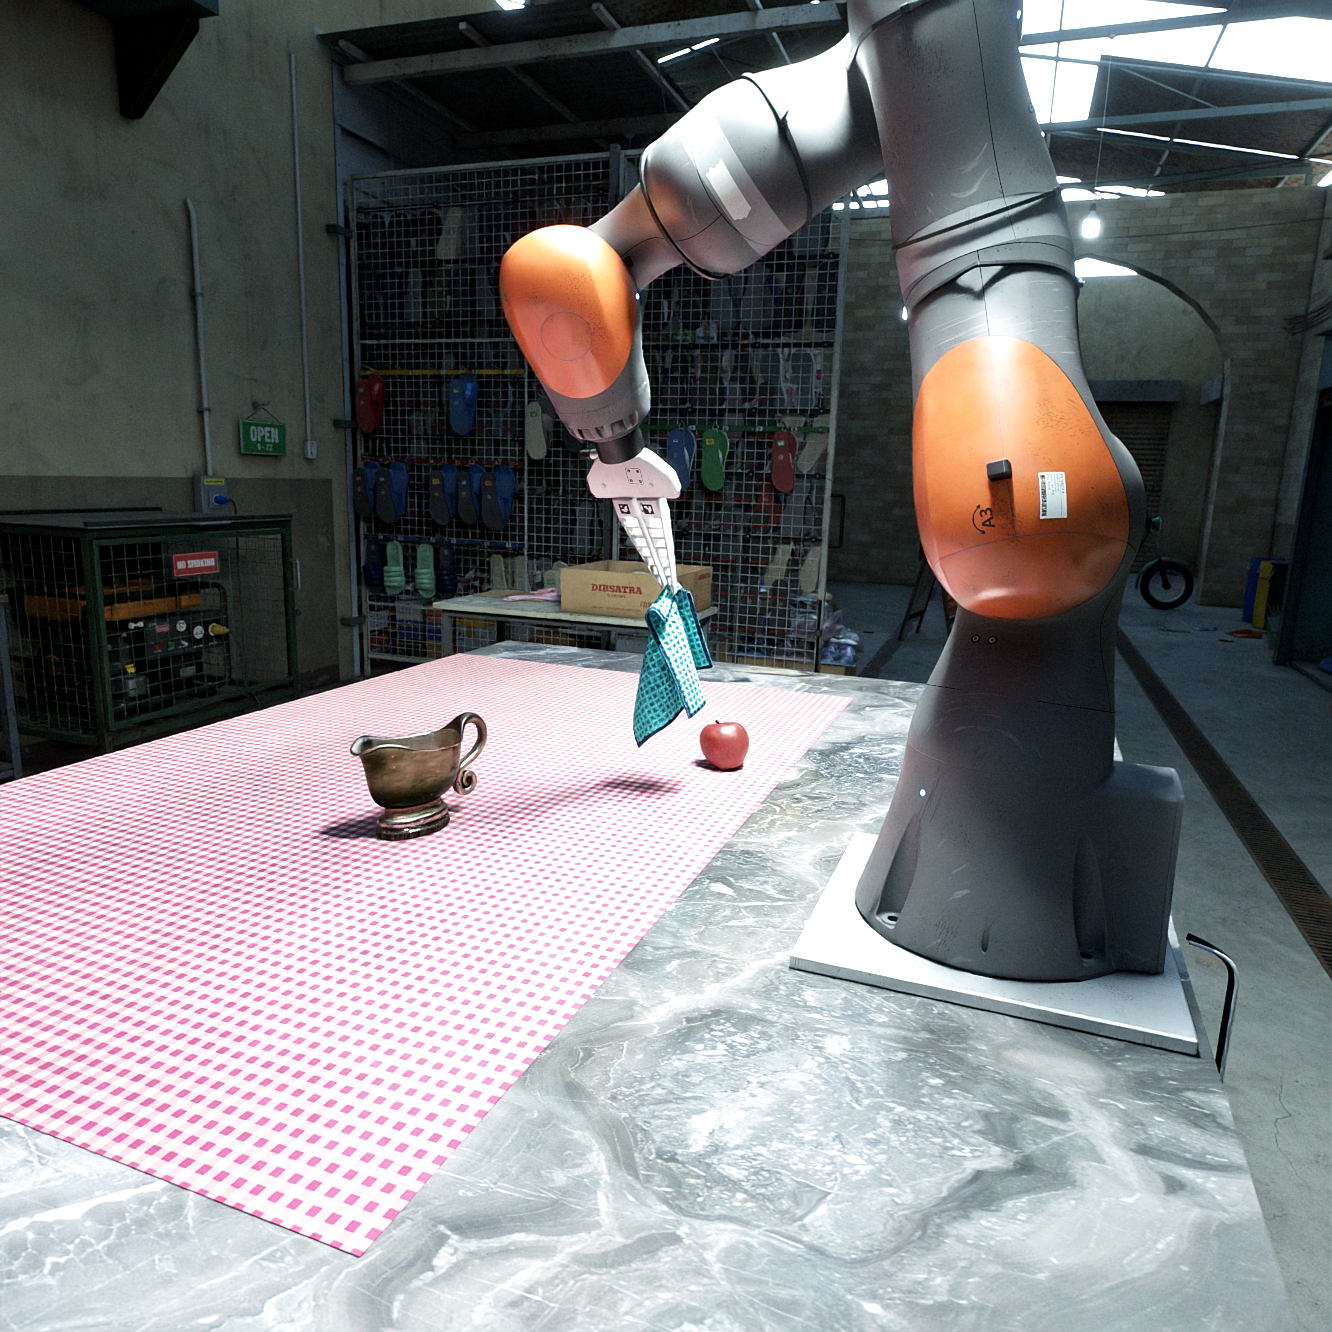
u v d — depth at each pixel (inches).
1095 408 27.58
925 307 29.41
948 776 30.35
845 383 442.26
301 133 185.25
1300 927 106.73
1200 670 259.17
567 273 33.32
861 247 429.29
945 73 26.94
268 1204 19.96
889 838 32.64
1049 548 26.27
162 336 159.87
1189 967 96.90
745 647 185.86
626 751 53.44
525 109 221.13
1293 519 368.45
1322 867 124.17
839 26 327.06
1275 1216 63.78
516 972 29.53
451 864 37.42
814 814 44.45
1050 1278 18.78
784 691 69.84
